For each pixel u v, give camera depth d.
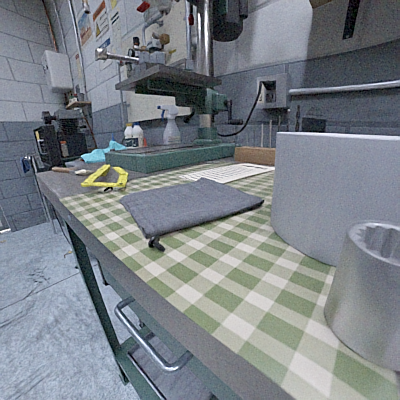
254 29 0.624
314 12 0.504
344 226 0.102
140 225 0.160
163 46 0.875
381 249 0.075
